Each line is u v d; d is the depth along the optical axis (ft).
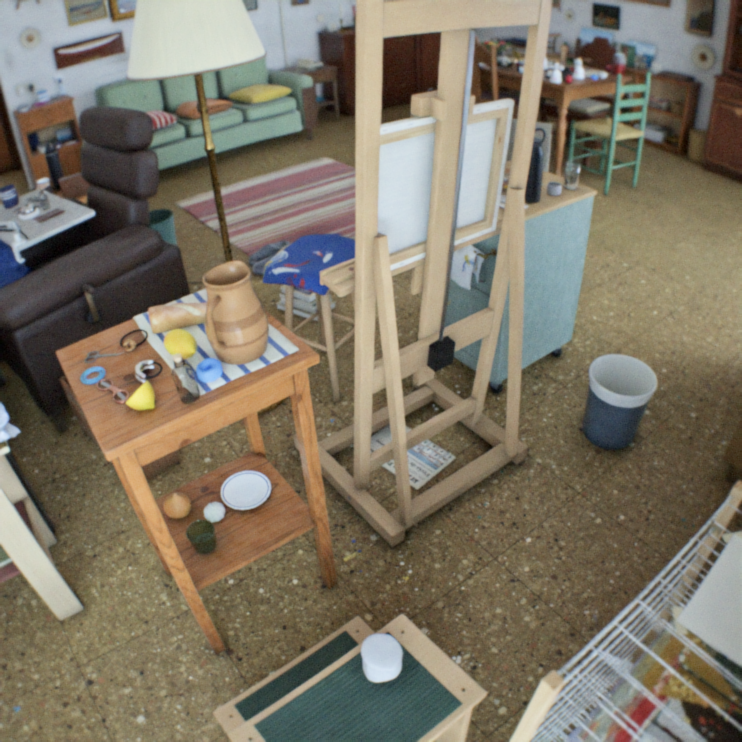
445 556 5.846
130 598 5.605
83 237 9.028
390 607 5.434
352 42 17.467
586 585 5.411
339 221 12.151
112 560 5.979
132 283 7.527
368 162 3.840
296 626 5.326
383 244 4.281
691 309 9.024
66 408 8.016
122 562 5.958
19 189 16.370
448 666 3.489
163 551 4.062
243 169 15.321
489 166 4.888
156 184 7.702
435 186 4.502
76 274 6.837
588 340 8.511
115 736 4.451
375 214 4.155
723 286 9.556
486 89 15.605
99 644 5.184
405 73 19.223
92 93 15.155
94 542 6.172
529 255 6.544
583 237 7.035
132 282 7.522
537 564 5.667
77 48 14.028
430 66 19.581
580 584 5.428
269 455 7.115
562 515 6.113
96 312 7.179
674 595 3.487
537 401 7.554
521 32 18.503
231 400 3.680
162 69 4.853
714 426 6.921
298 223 12.207
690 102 14.317
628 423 6.480
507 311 6.813
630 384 6.878
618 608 5.164
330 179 14.162
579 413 7.321
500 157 4.826
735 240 10.978
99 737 4.435
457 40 3.740
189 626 5.352
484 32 19.790
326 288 6.663
